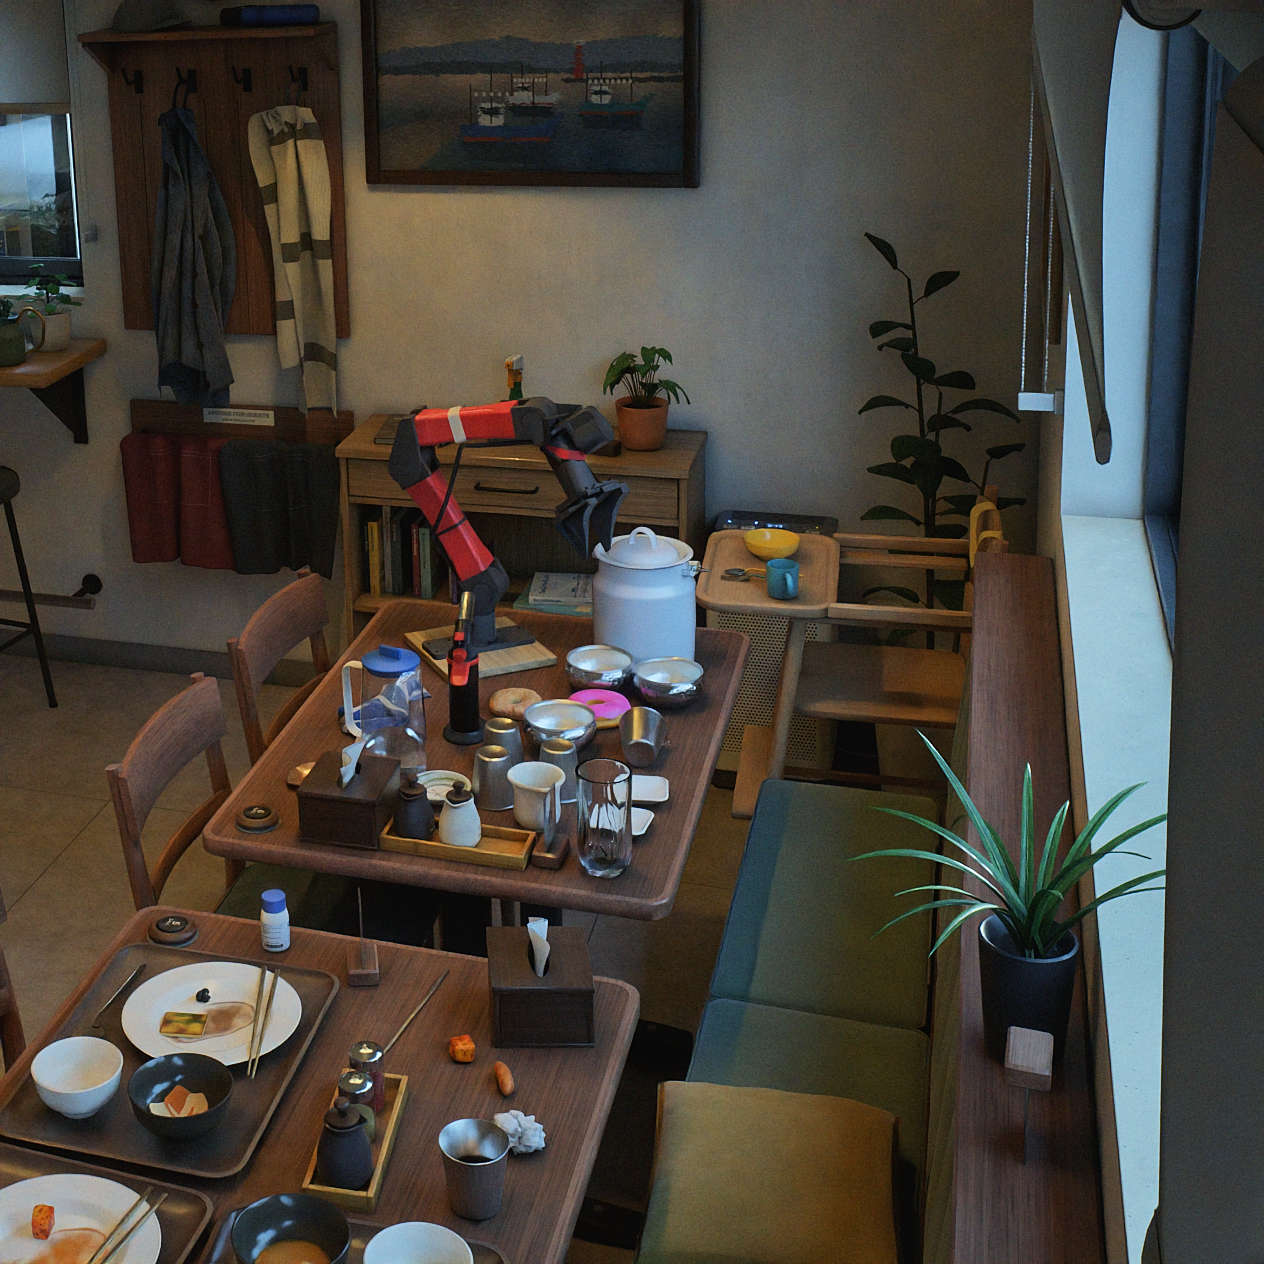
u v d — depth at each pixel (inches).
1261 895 15.60
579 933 94.18
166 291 189.42
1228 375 18.14
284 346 188.05
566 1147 83.49
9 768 187.13
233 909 125.05
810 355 174.58
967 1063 76.02
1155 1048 67.02
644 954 148.99
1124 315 116.44
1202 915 18.90
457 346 187.30
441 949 132.87
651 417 173.27
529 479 175.02
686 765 117.95
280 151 185.06
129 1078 89.91
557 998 89.94
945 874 115.85
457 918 116.58
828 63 168.52
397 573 185.73
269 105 188.48
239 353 196.44
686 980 145.22
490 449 177.83
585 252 180.44
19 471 209.67
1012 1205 67.98
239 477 195.00
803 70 169.45
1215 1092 17.82
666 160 175.39
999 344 168.17
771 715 170.99
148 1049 90.82
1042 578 125.24
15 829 174.83
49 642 212.65
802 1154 92.32
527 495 175.43
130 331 200.69
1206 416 19.49
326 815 110.36
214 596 203.75
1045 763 100.24
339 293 189.97
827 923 119.73
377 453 179.69
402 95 183.57
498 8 178.24
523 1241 77.94
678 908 155.23
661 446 174.94
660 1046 135.56
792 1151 92.54
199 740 127.59
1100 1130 70.23
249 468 194.56
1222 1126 17.36
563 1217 79.19
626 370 173.97
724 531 157.11
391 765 113.10
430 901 124.91
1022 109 163.35
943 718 140.54
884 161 168.51
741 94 171.91
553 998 89.96
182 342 190.11
